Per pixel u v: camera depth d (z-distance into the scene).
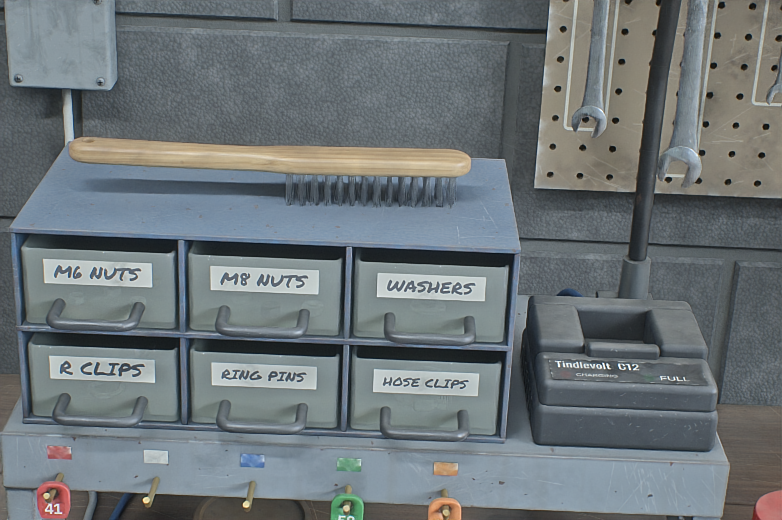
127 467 0.970
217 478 0.972
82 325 0.908
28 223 0.925
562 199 1.329
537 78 1.284
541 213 1.335
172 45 1.277
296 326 0.914
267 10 1.263
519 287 1.365
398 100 1.294
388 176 0.963
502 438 0.974
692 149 1.238
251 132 1.308
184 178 1.012
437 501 0.949
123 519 1.165
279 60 1.281
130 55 1.281
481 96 1.291
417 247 0.918
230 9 1.263
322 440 0.970
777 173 1.289
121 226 0.926
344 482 0.971
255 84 1.290
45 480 0.975
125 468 0.970
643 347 0.988
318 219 0.950
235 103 1.298
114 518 1.156
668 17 1.053
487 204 0.988
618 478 0.966
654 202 1.328
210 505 1.112
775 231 1.338
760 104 1.264
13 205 1.341
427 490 0.973
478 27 1.267
